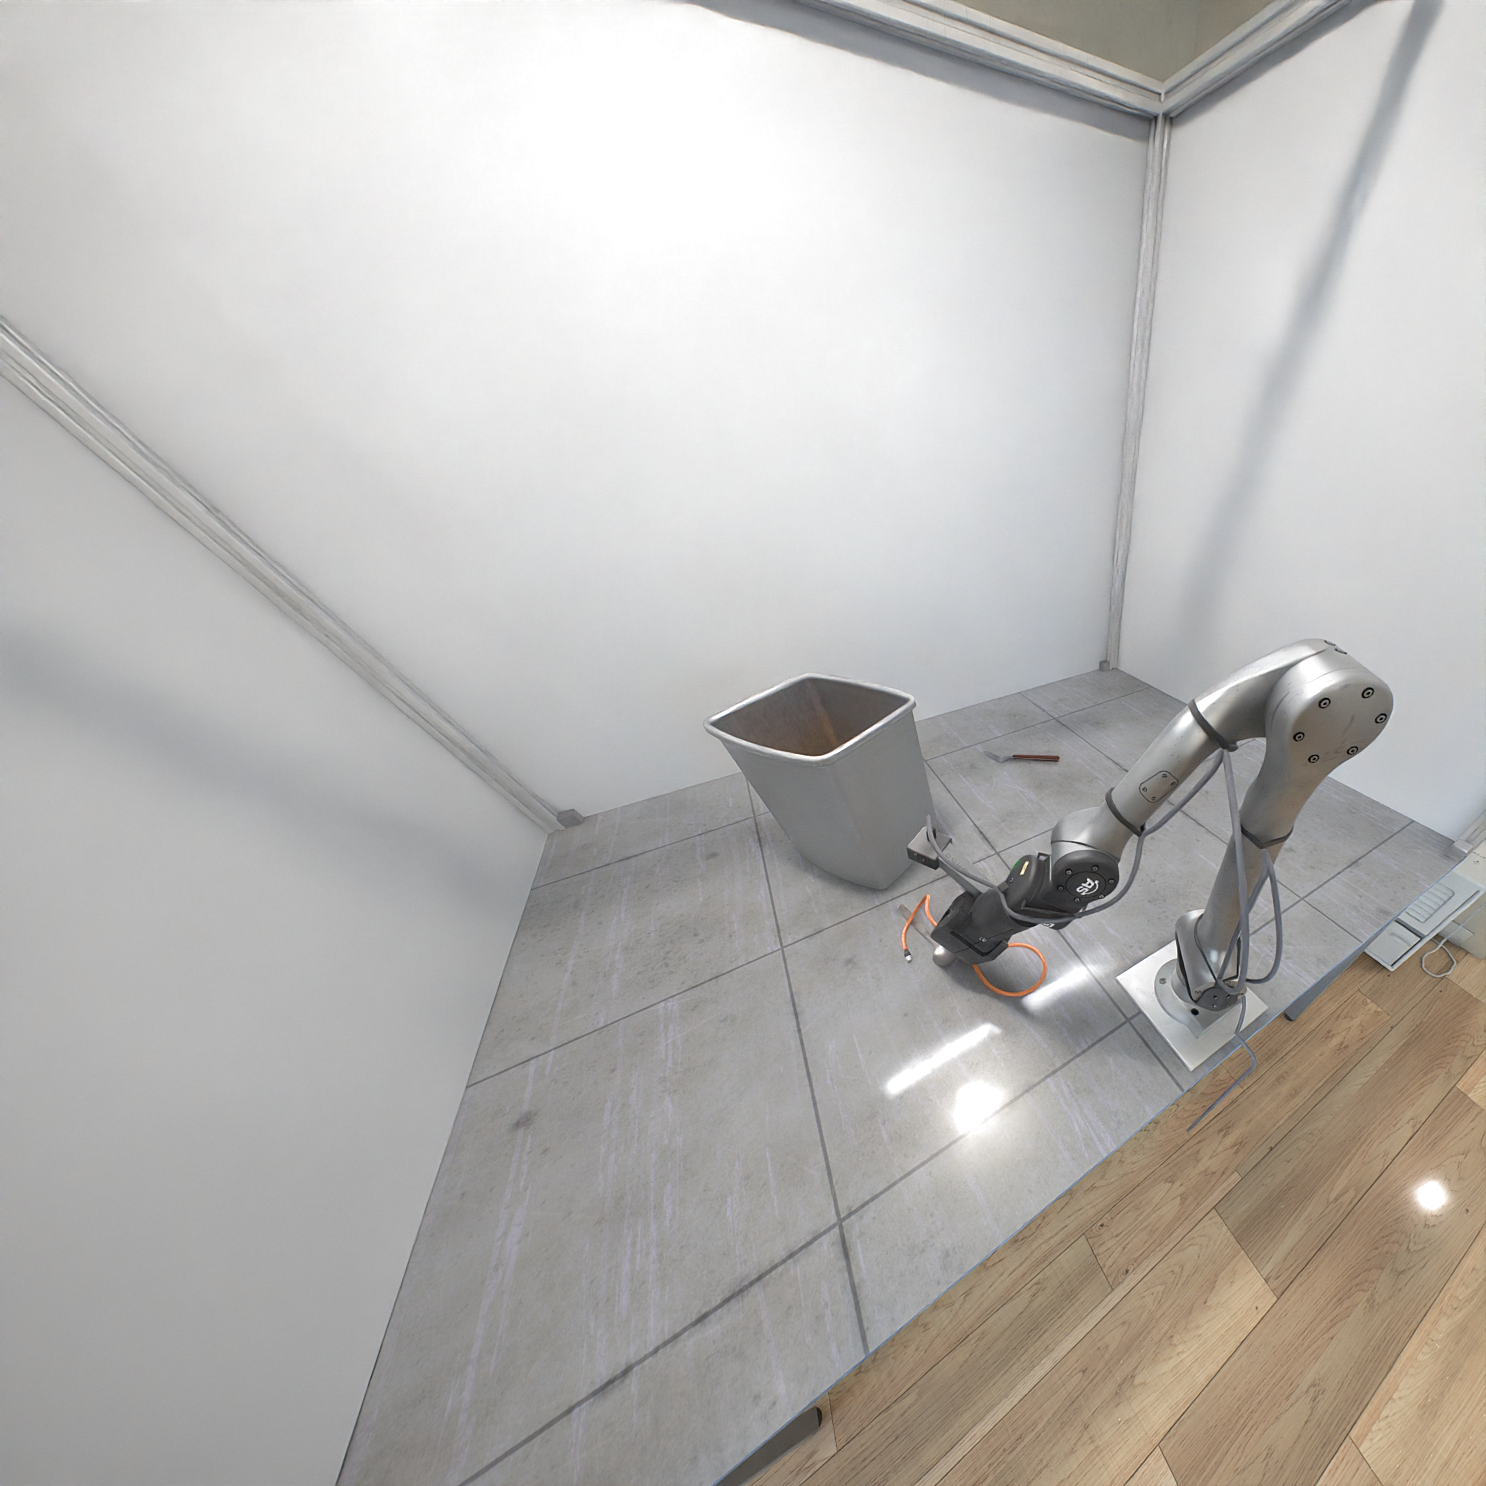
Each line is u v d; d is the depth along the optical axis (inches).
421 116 18.95
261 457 21.43
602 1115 20.80
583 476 26.89
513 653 29.71
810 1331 15.64
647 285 24.21
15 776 13.65
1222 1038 22.54
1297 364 30.07
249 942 16.89
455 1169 19.35
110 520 18.50
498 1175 19.16
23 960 12.46
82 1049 12.71
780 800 26.83
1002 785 39.72
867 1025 23.74
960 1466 31.74
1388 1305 37.13
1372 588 31.46
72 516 17.45
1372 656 33.13
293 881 18.98
